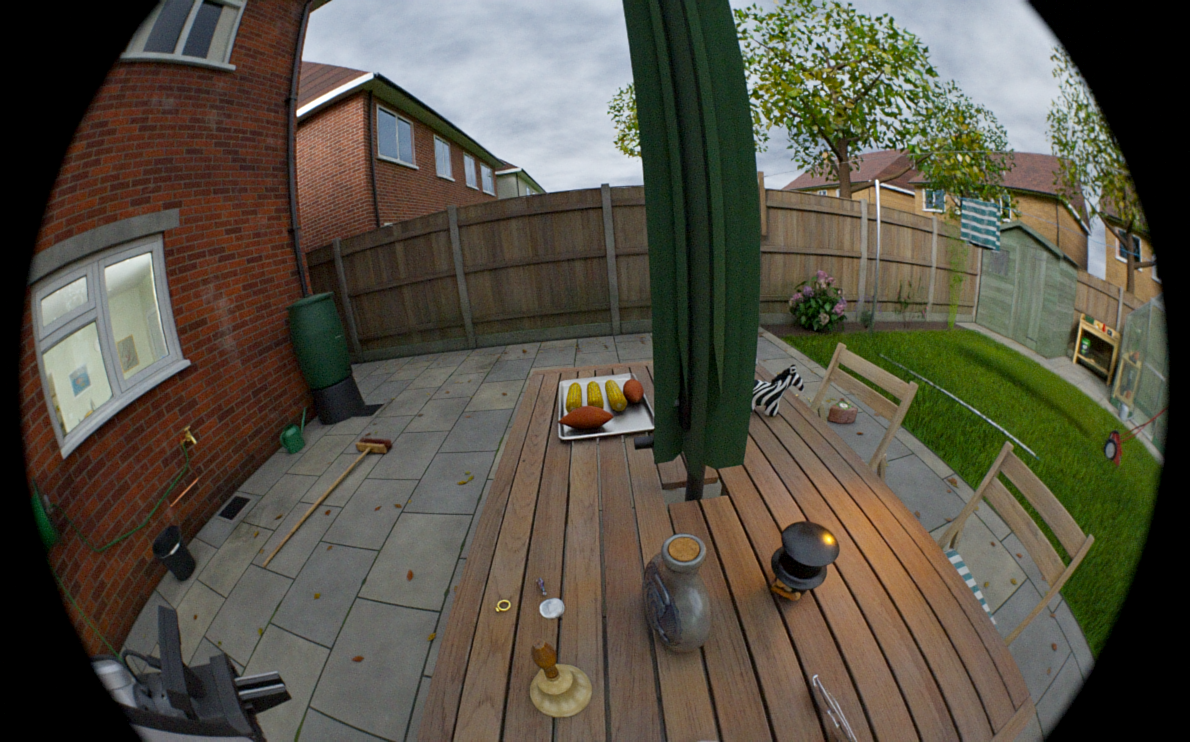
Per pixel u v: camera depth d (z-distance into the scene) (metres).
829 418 2.149
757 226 0.451
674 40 0.351
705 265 0.455
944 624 0.270
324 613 1.039
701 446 0.565
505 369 3.656
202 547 1.151
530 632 0.439
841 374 1.222
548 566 0.560
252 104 1.452
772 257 4.086
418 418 2.765
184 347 1.350
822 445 0.778
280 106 1.827
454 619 0.455
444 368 3.888
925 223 3.700
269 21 1.028
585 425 0.950
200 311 1.496
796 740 0.224
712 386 0.576
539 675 0.331
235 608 0.880
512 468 0.836
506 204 3.837
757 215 0.444
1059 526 0.222
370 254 3.989
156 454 1.013
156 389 1.069
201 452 1.462
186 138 0.880
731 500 0.672
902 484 1.441
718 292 0.498
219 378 1.722
